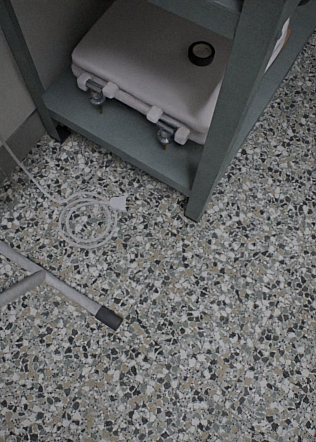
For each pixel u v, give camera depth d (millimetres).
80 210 773
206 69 624
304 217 782
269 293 722
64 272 724
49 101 712
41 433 623
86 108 709
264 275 735
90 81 630
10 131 732
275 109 880
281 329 698
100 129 693
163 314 701
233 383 662
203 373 667
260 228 770
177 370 667
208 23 333
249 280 730
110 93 618
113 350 676
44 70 722
